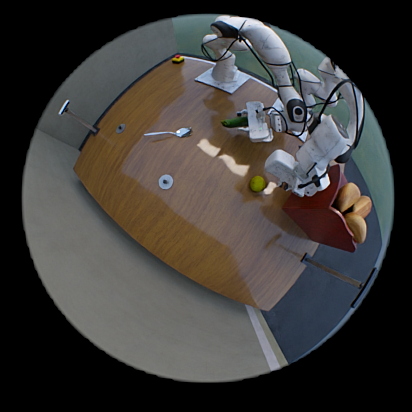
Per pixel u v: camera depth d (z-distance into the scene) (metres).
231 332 0.437
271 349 0.309
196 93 0.705
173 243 0.659
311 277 1.376
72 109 0.865
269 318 1.343
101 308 0.225
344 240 0.334
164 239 0.660
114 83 1.230
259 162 0.680
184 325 0.385
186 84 0.711
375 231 1.387
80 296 0.194
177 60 0.682
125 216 0.665
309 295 1.355
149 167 0.679
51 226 0.283
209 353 0.255
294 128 0.453
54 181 0.482
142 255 0.731
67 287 0.173
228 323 0.512
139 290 0.449
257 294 0.641
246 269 0.651
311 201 0.444
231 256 0.655
